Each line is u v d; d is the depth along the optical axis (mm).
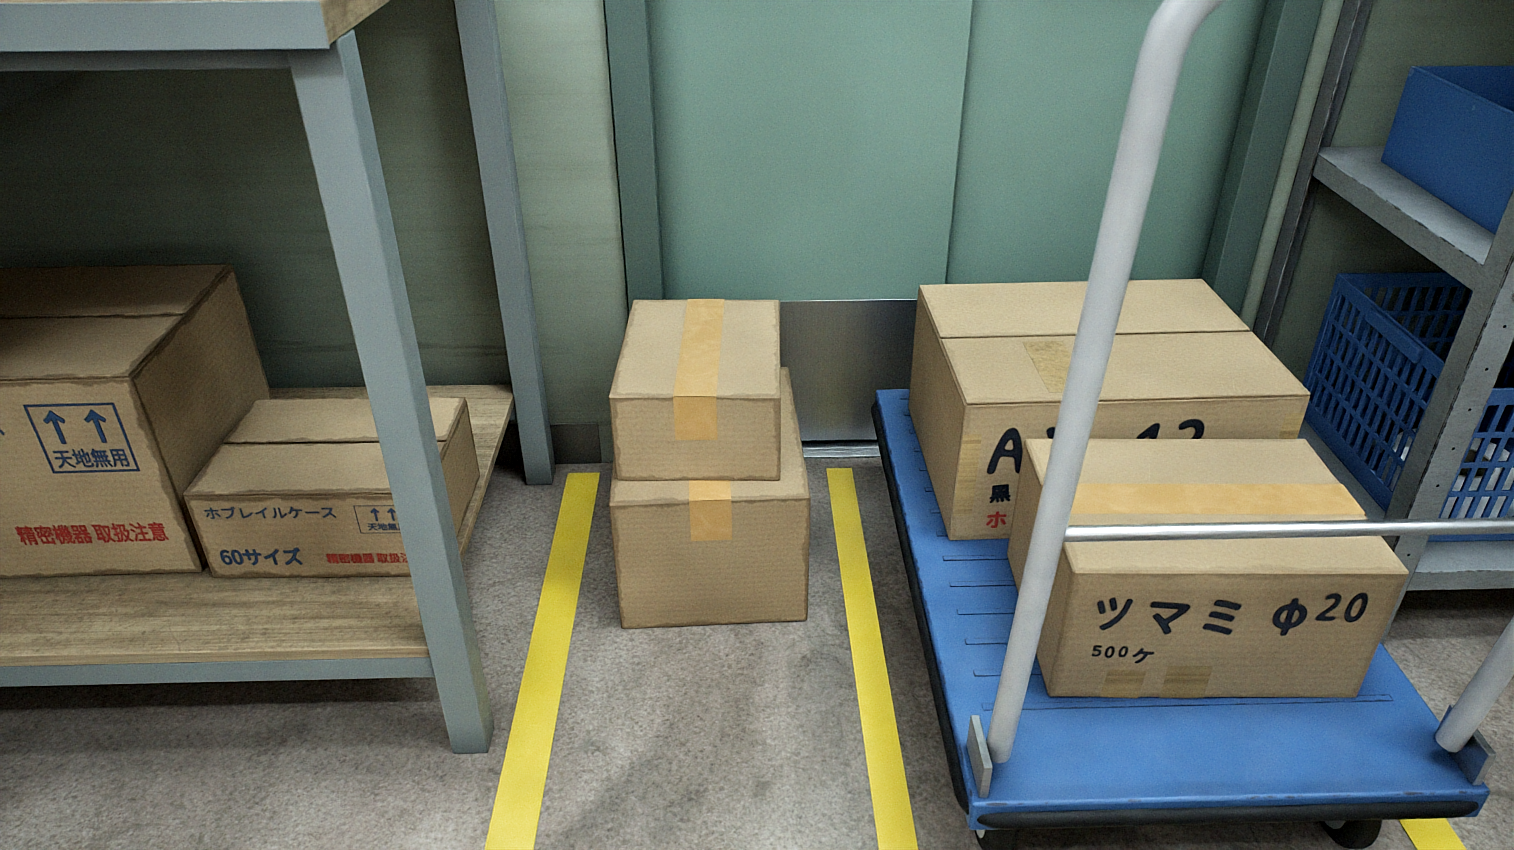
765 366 1284
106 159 1397
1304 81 1387
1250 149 1422
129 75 1341
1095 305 645
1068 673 1014
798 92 1413
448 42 1330
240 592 1180
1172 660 1004
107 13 740
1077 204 1531
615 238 1477
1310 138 1407
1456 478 1262
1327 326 1494
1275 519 1009
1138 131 574
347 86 793
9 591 1182
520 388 1534
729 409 1234
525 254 1450
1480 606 1392
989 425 1154
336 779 1161
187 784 1156
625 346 1329
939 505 1289
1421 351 1281
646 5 1319
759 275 1554
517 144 1402
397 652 1110
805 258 1542
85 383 1072
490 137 1336
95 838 1098
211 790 1149
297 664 1116
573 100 1373
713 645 1334
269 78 1348
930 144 1456
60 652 1102
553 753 1191
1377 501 1381
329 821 1115
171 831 1105
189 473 1184
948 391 1220
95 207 1432
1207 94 1450
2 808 1130
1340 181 1345
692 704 1252
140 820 1117
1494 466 1254
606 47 1339
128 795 1144
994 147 1482
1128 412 1153
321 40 754
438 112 1377
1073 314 1313
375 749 1196
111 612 1153
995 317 1307
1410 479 1209
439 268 1494
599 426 1643
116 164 1401
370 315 895
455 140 1397
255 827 1109
